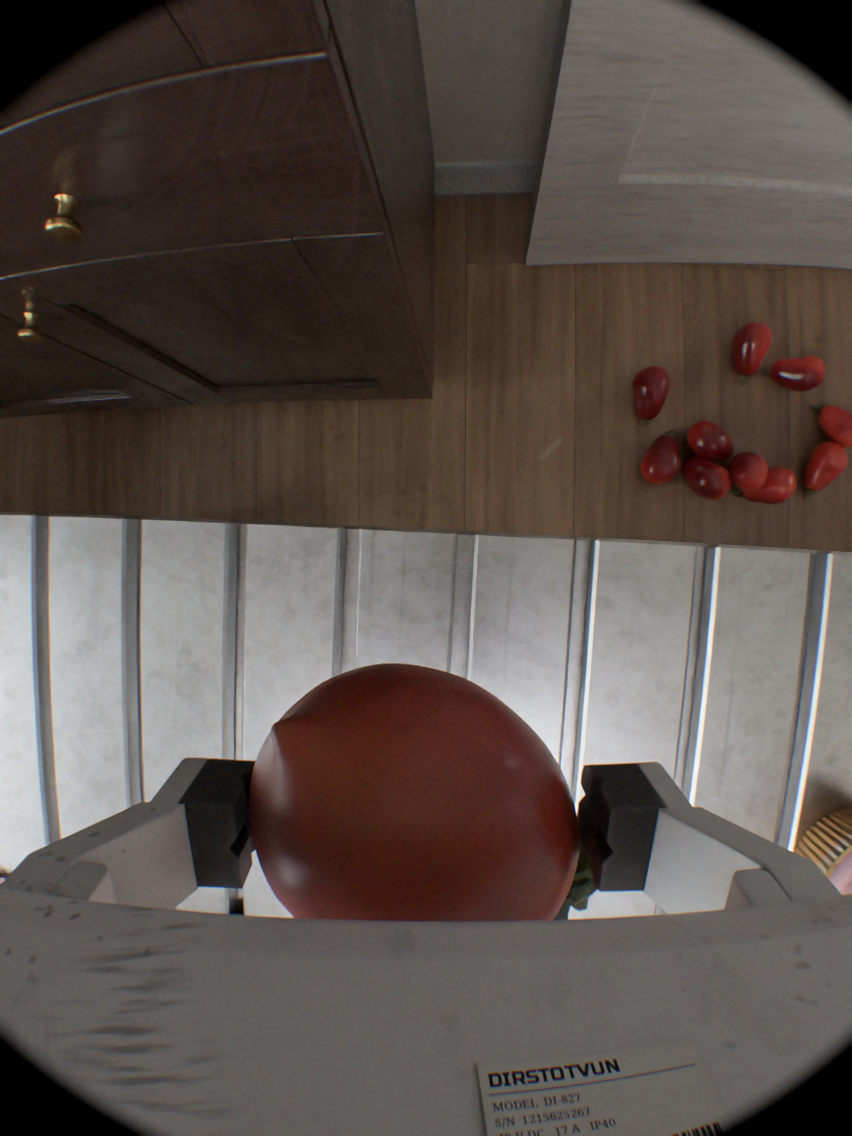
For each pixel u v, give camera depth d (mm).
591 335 926
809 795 234
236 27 196
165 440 998
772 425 910
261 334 603
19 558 258
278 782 82
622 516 941
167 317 543
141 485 1007
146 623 254
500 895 81
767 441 913
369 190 330
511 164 838
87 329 541
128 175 298
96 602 256
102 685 258
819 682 231
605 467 938
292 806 80
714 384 914
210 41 203
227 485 994
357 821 76
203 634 252
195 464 996
